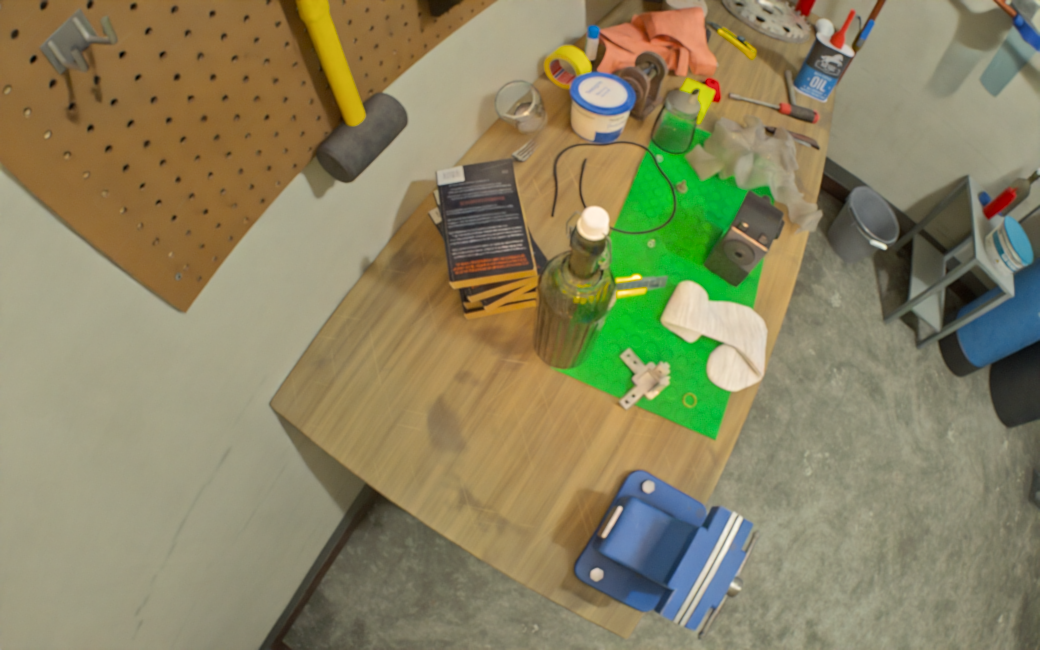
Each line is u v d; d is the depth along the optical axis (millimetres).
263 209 432
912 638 1140
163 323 399
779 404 1518
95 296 303
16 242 204
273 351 610
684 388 648
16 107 147
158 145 278
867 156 1536
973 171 1164
